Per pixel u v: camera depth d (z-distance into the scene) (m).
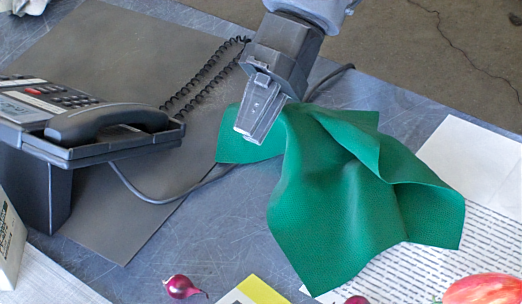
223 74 1.075
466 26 2.643
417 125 0.959
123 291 0.854
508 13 2.659
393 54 2.598
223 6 2.925
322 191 0.901
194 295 0.837
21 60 1.170
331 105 1.006
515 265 0.799
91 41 1.174
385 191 0.869
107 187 0.961
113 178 0.970
